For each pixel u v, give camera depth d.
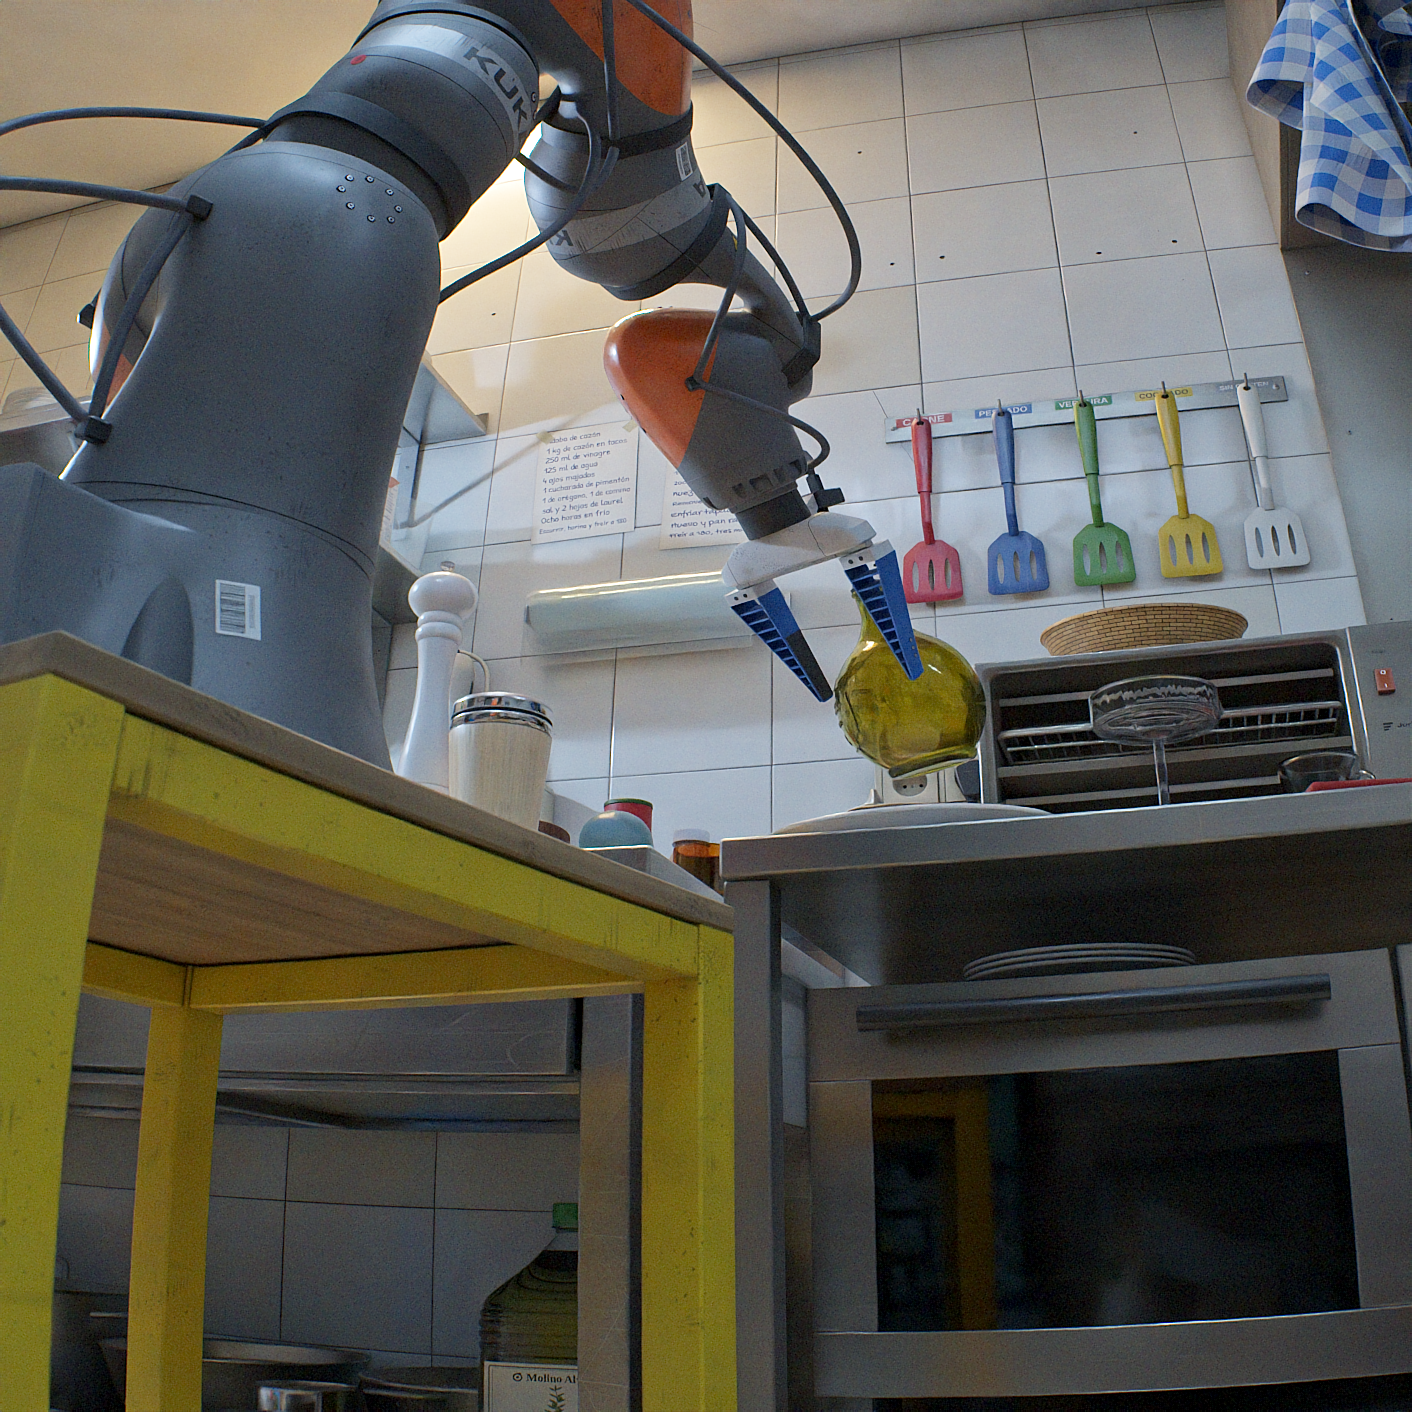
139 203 0.675
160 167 2.680
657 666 1.978
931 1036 1.116
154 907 0.699
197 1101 0.814
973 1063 1.099
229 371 0.672
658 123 1.089
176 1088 0.804
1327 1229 0.989
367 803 0.530
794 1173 1.564
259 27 2.360
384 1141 1.741
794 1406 1.439
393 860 0.532
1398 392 1.939
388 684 2.053
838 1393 0.998
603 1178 1.061
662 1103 0.681
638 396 1.258
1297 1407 1.008
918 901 1.211
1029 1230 1.033
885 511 2.018
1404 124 1.352
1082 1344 0.983
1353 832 1.054
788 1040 1.552
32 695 0.408
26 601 0.559
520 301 2.346
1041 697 1.585
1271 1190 1.011
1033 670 1.543
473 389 2.277
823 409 2.119
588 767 1.929
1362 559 1.839
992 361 2.099
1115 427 2.007
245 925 0.733
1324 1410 0.976
